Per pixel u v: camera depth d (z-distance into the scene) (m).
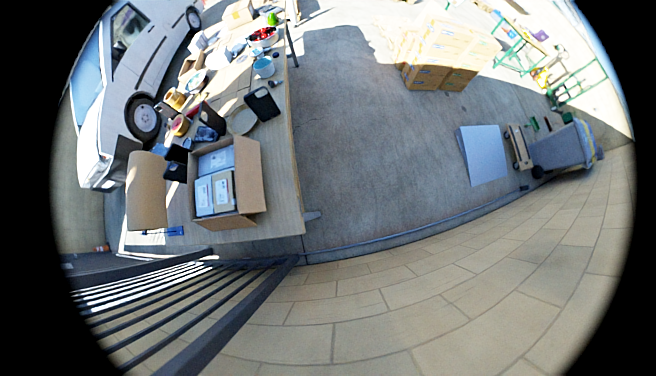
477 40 0.759
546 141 1.075
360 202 1.328
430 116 1.459
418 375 0.179
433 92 1.510
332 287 0.775
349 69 1.532
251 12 0.657
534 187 1.370
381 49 1.599
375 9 1.793
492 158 1.368
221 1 2.113
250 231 0.512
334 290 0.737
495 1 1.794
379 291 0.642
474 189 1.354
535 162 1.327
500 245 0.619
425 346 0.263
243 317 0.374
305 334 0.407
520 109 1.560
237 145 0.431
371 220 1.308
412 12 1.825
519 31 0.827
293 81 1.503
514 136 1.310
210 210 0.406
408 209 1.323
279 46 0.643
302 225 0.522
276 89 0.596
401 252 1.107
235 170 0.411
